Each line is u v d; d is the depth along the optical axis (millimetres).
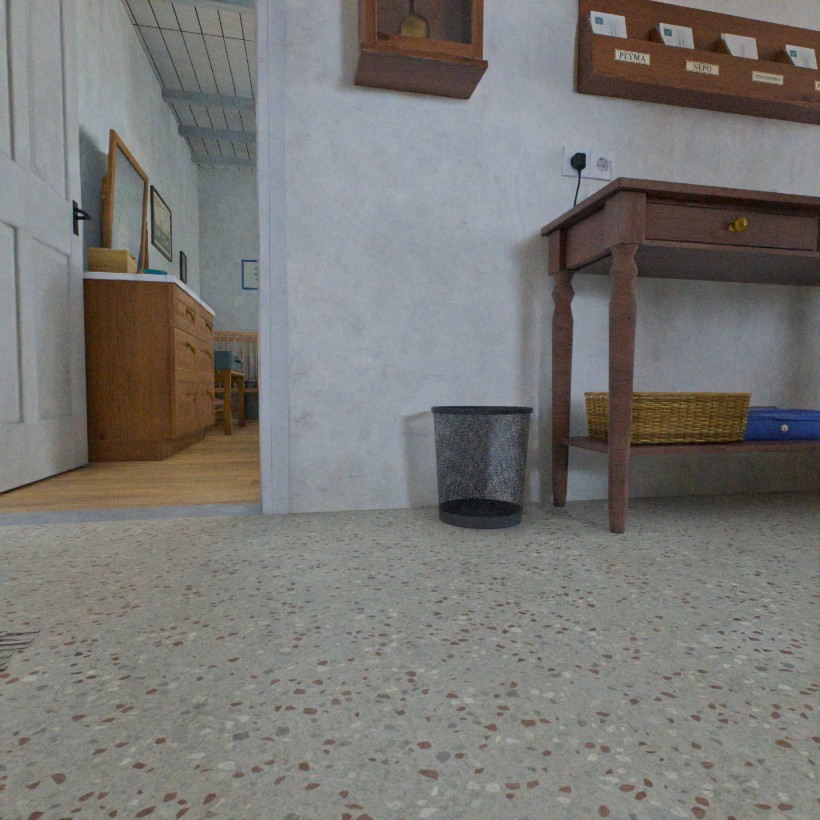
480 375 1499
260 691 577
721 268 1422
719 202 1227
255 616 767
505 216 1491
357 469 1438
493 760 471
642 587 885
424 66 1299
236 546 1106
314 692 575
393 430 1454
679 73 1488
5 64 1666
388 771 457
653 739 500
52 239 1942
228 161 5300
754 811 415
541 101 1497
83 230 2587
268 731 509
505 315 1506
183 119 4567
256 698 564
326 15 1361
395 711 542
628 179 1136
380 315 1430
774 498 1620
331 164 1383
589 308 1561
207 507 1468
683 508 1478
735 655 659
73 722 522
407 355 1451
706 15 1583
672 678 606
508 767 462
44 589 866
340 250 1399
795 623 750
